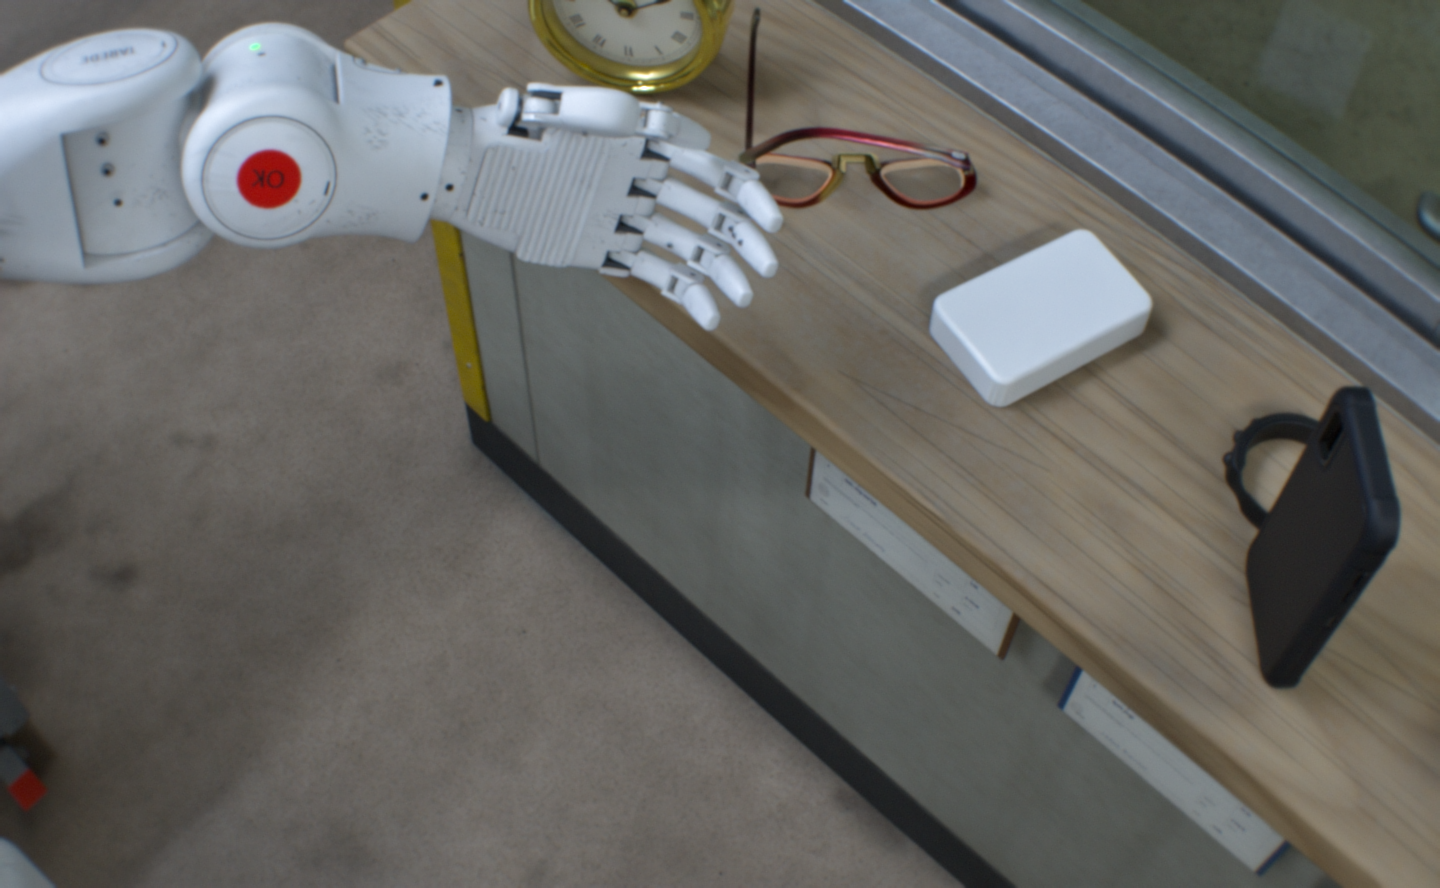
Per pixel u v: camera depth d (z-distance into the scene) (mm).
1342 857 687
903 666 1515
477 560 1974
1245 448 790
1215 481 799
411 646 1906
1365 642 745
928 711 1535
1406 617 753
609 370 1606
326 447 2066
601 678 1886
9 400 2106
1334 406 648
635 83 940
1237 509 789
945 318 826
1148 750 1212
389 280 2225
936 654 1446
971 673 1416
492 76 960
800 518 1486
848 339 847
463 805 1792
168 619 1918
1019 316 826
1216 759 724
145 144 644
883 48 979
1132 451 809
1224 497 793
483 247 1657
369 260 2246
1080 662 768
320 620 1923
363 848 1758
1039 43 924
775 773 1820
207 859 1742
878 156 923
